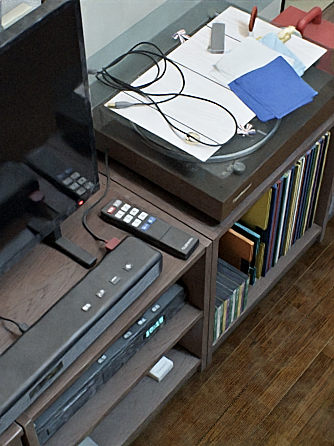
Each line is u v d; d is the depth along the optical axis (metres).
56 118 1.330
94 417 1.546
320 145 1.833
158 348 1.638
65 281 1.486
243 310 1.914
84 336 1.354
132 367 1.612
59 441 1.517
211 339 1.821
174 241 1.514
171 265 1.504
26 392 1.290
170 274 1.492
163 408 1.830
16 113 1.243
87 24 1.693
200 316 1.698
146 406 1.767
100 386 1.575
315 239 2.113
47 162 1.371
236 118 1.546
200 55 1.663
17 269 1.505
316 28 2.143
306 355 1.907
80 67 1.314
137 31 1.844
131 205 1.598
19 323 1.393
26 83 1.227
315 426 1.796
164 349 1.636
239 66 1.621
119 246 1.456
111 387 1.585
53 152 1.370
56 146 1.369
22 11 1.466
